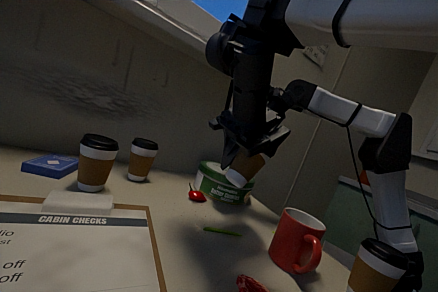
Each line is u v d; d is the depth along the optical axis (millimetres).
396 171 434
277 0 226
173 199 477
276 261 358
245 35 293
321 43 233
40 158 410
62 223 277
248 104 295
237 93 294
